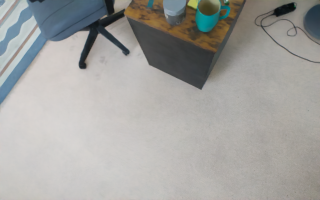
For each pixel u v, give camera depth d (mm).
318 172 974
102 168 1141
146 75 1251
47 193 1152
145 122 1173
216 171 1045
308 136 1021
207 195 1022
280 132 1046
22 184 1189
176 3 587
